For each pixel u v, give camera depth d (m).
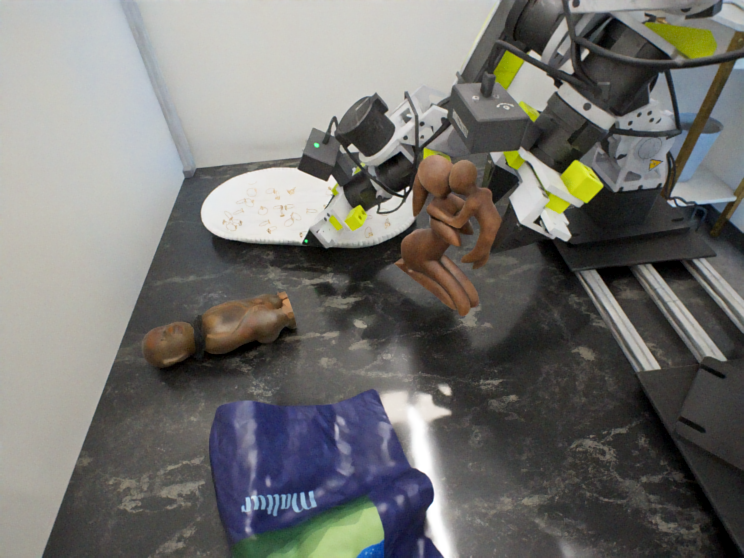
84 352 0.537
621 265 0.641
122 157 0.680
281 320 0.580
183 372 0.580
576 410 0.509
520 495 0.447
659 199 0.729
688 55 0.327
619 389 0.525
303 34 0.797
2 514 0.389
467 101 0.365
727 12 1.375
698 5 0.287
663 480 0.448
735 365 0.508
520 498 0.445
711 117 1.793
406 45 0.826
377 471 0.469
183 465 0.490
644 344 0.545
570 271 0.672
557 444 0.482
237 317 0.571
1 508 0.388
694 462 0.433
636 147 0.584
